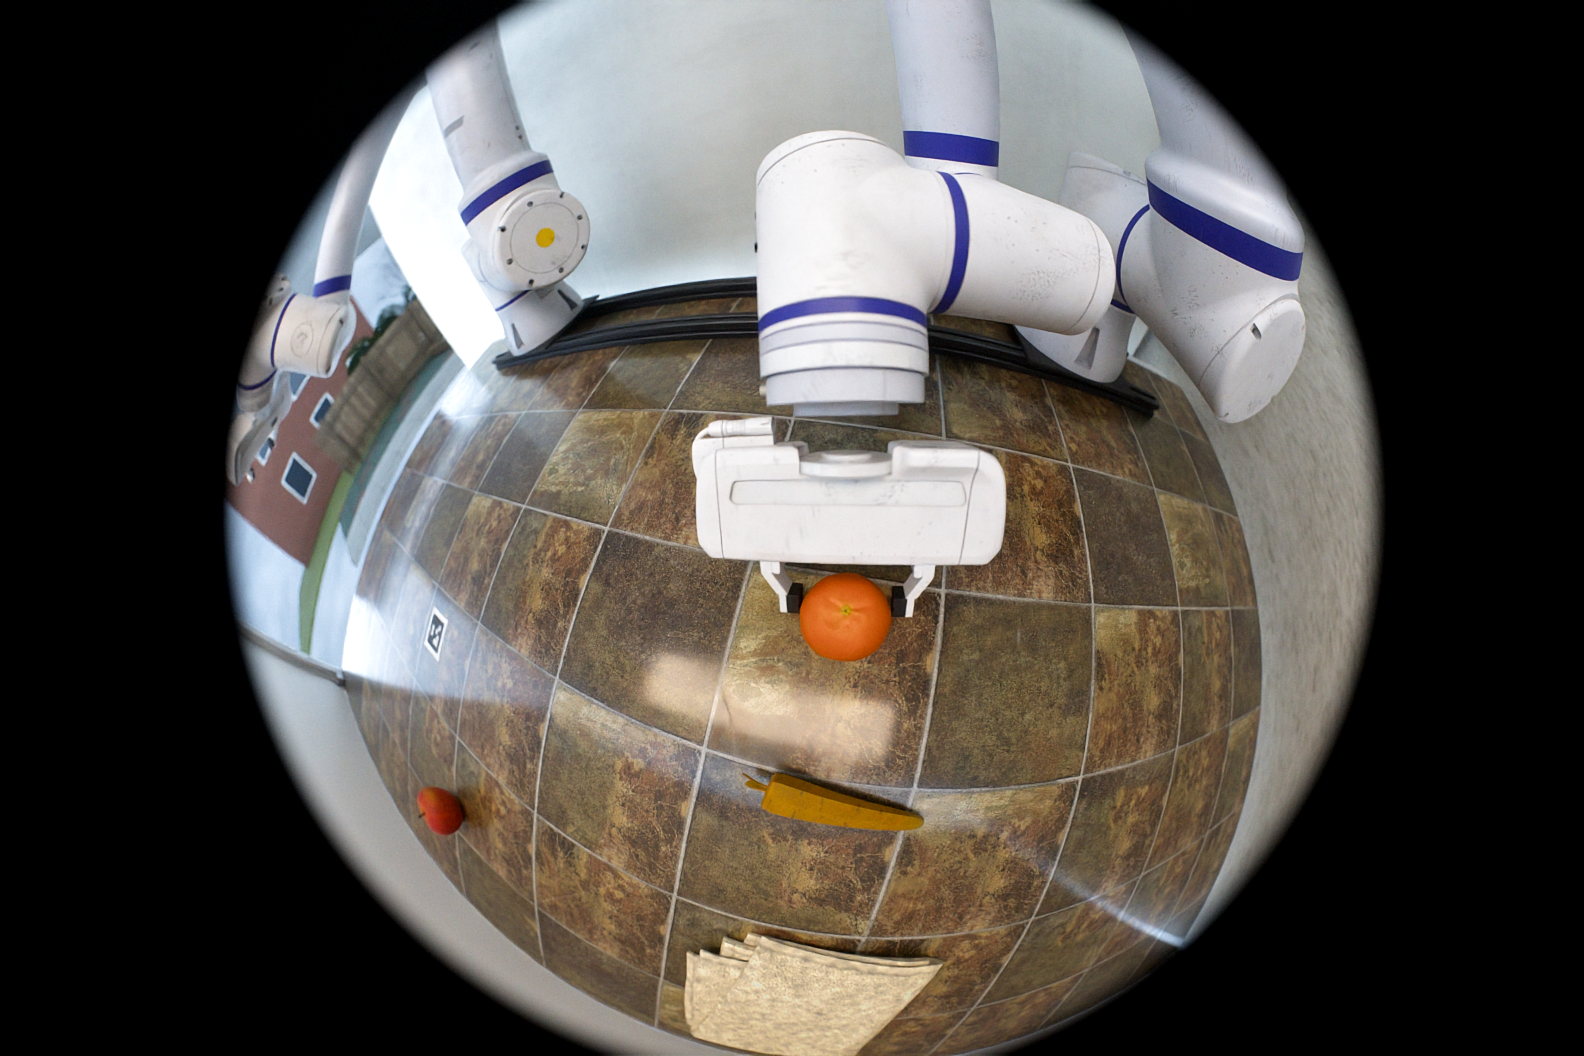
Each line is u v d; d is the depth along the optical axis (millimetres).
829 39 150
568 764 193
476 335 811
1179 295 110
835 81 236
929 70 79
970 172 150
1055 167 264
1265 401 82
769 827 174
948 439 327
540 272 293
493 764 179
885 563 202
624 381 422
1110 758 156
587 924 93
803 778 194
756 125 332
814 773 196
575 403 415
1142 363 409
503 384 501
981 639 232
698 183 449
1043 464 305
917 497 188
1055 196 318
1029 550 263
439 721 190
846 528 198
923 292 149
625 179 419
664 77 207
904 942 100
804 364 147
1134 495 276
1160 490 275
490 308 705
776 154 115
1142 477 286
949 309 168
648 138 336
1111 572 240
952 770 185
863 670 232
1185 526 246
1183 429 321
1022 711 199
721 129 338
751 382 388
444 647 240
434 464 419
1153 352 474
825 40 152
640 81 203
